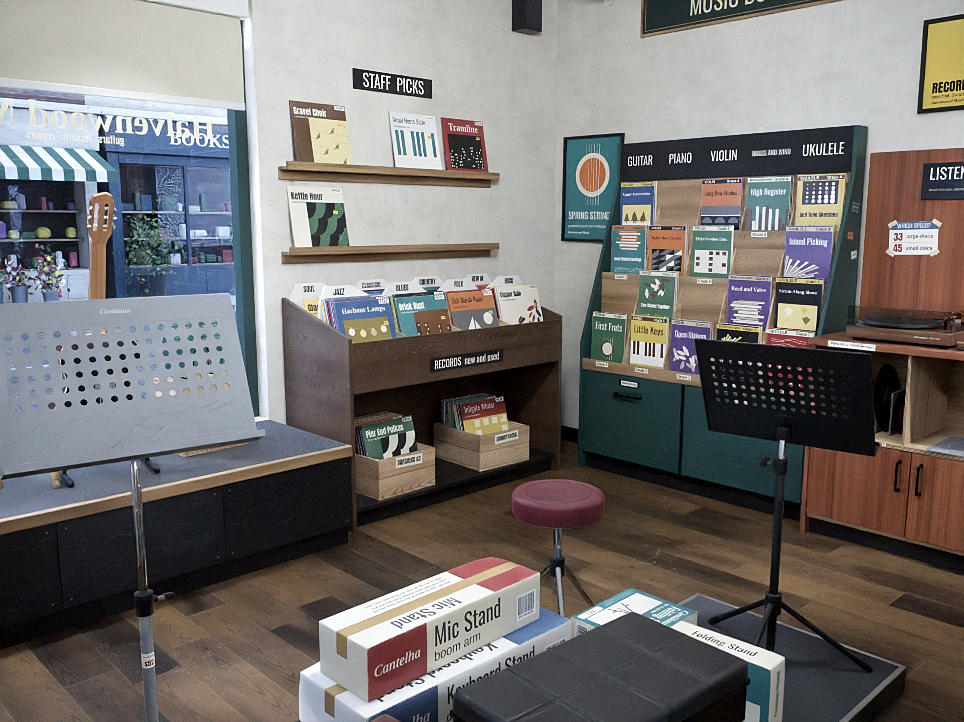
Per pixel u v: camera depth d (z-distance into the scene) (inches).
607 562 140.24
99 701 99.44
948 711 97.52
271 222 159.71
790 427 96.88
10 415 62.00
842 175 156.11
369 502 158.06
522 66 200.05
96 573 117.50
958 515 133.99
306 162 159.57
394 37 174.05
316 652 110.81
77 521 114.90
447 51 184.01
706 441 170.25
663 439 177.69
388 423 166.06
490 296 179.30
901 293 155.28
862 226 159.78
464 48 187.21
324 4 162.07
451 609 86.15
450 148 185.96
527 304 186.07
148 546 122.21
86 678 104.46
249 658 109.28
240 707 98.23
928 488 136.79
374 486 159.49
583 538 150.90
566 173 209.28
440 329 167.66
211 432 69.53
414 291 170.21
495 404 187.78
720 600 126.15
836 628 117.46
